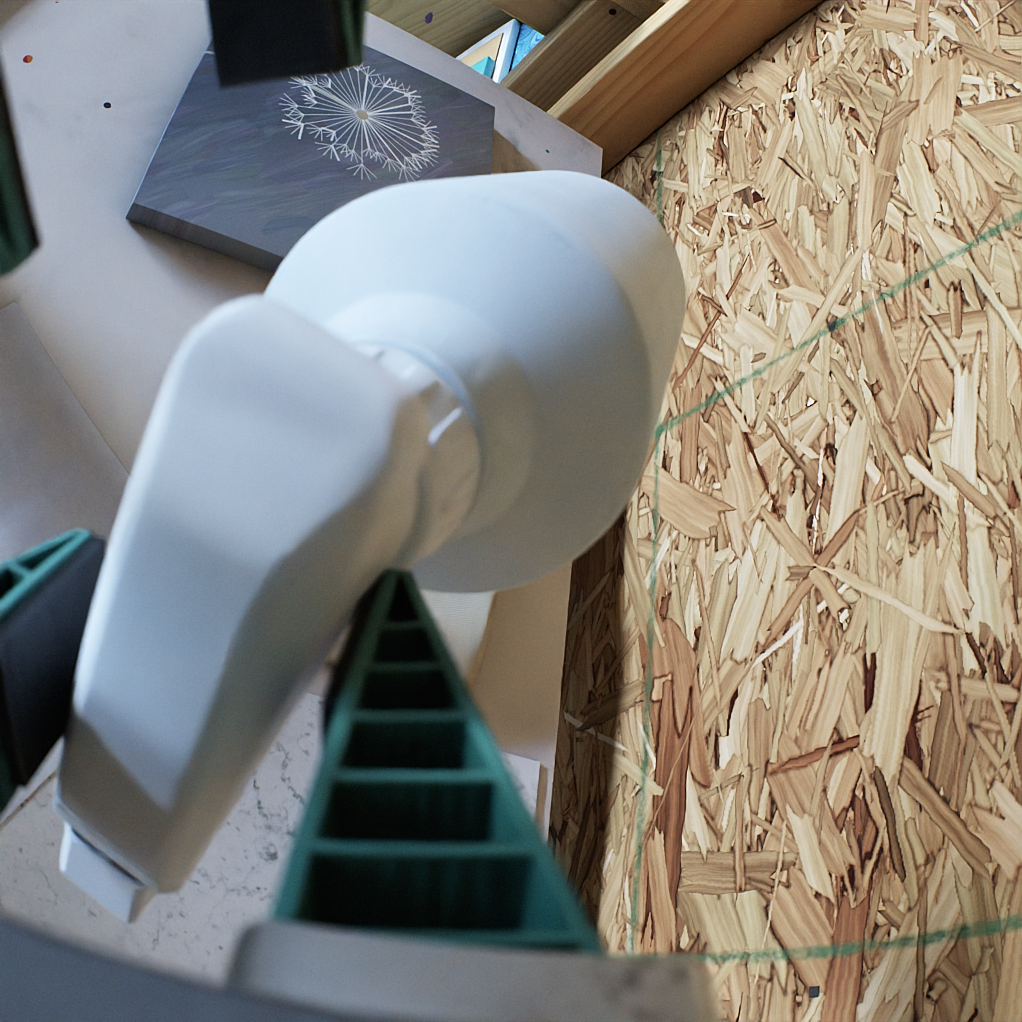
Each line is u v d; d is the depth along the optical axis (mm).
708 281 697
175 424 71
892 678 428
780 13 717
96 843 97
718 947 446
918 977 337
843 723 443
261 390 72
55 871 336
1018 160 453
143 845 93
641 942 495
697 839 495
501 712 527
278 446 72
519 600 565
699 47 770
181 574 73
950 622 409
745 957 428
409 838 70
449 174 643
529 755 528
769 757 476
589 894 550
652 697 576
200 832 94
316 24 90
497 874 62
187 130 508
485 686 527
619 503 154
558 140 779
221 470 71
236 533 72
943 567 425
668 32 759
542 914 59
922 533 444
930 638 417
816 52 678
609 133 881
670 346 186
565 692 657
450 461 116
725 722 515
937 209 506
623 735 585
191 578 73
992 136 477
